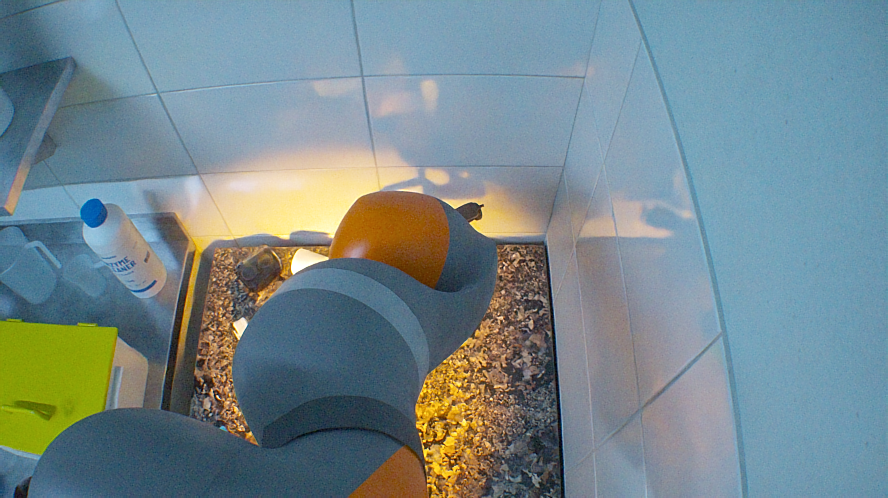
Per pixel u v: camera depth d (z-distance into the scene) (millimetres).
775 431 304
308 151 914
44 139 828
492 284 581
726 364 372
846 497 221
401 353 401
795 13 264
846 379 236
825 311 260
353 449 305
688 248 444
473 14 681
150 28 674
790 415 289
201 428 283
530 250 1104
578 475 812
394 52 738
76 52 693
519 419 956
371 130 875
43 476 235
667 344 489
